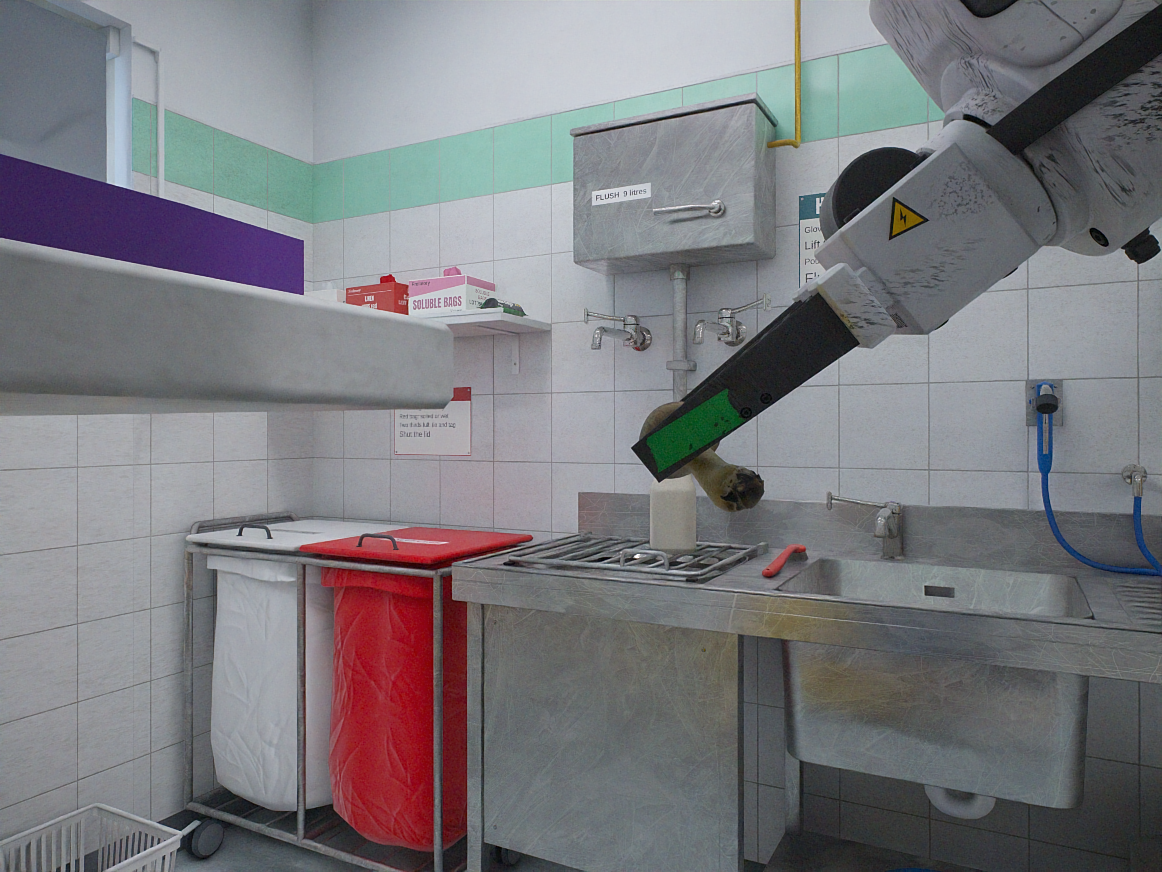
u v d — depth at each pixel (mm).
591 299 2270
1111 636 1193
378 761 1992
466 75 2482
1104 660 1197
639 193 1994
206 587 2401
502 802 1733
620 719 1603
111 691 2147
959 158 258
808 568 1729
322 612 2192
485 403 2437
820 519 1956
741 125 1874
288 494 2675
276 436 2632
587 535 2114
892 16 300
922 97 1870
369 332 177
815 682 1452
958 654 1288
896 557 1812
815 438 1982
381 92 2641
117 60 2238
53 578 2017
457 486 2485
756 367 279
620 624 1603
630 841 1592
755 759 2050
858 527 1915
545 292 2340
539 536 2348
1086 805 1717
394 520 2601
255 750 2193
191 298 139
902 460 1889
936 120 1856
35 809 1979
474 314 2142
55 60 2089
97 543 2115
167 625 2290
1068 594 1612
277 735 2156
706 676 1520
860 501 1840
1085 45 247
